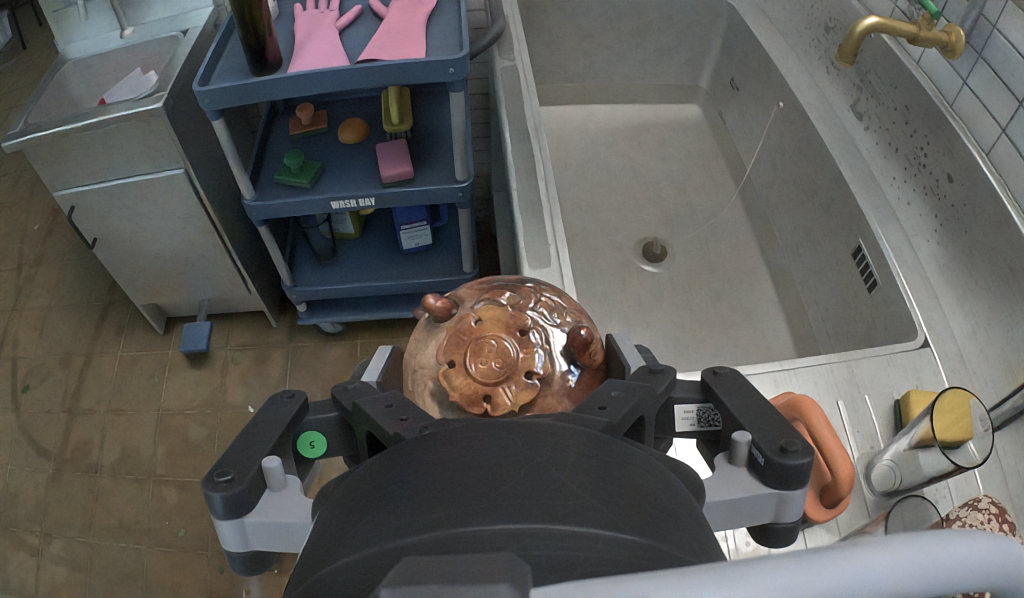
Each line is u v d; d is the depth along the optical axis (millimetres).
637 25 1206
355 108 1341
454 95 980
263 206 1129
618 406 140
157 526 1303
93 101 1125
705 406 165
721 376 165
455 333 200
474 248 1458
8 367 1523
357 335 1646
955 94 649
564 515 67
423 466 81
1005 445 575
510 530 63
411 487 76
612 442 90
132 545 1265
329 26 986
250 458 129
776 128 1052
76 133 917
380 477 83
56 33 1066
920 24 570
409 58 940
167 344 1607
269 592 1241
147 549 1264
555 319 210
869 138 853
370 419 142
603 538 63
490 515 66
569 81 1323
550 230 767
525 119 886
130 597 1184
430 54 970
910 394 601
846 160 872
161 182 1094
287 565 1284
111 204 1117
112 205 1120
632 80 1332
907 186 772
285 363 1590
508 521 65
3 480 1307
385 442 136
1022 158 543
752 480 124
